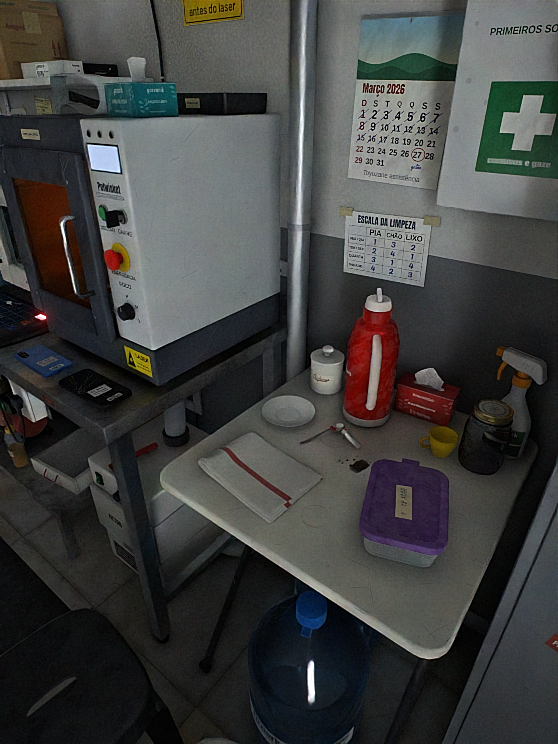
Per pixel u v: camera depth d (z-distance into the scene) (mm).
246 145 984
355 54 948
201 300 1023
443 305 1051
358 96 977
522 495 1120
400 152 971
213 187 948
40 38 1369
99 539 1677
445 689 1249
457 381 1105
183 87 1250
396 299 1117
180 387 1035
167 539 1318
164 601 1279
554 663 756
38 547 1645
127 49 1316
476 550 767
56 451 1691
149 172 820
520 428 918
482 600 1333
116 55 1351
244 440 985
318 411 1107
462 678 1272
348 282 1180
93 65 1269
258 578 1543
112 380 1035
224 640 1364
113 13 1294
